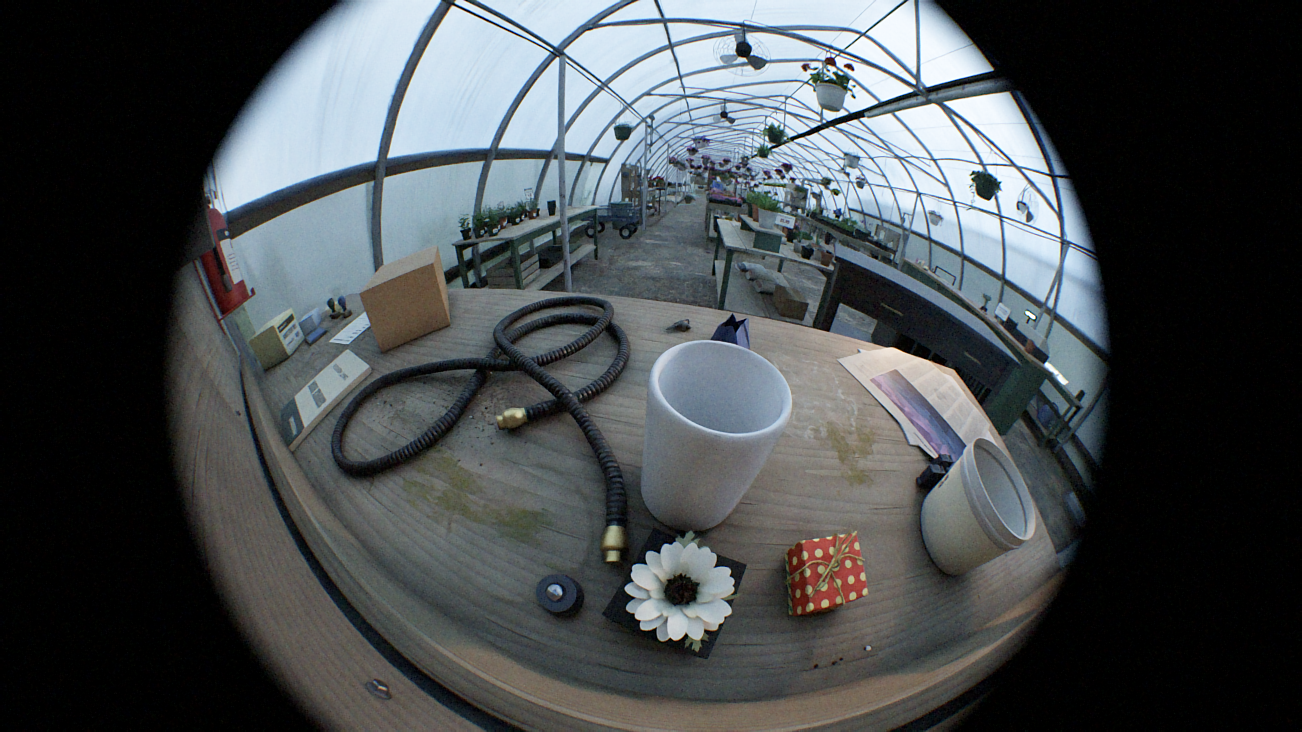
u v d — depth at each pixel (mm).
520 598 158
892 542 168
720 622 116
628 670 121
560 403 302
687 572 149
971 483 113
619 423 303
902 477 224
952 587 100
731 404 216
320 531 85
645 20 928
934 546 136
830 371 385
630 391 343
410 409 299
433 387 335
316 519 93
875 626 111
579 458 266
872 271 951
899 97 863
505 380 352
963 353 738
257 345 293
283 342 366
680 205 10580
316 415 246
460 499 217
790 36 763
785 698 81
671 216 7418
